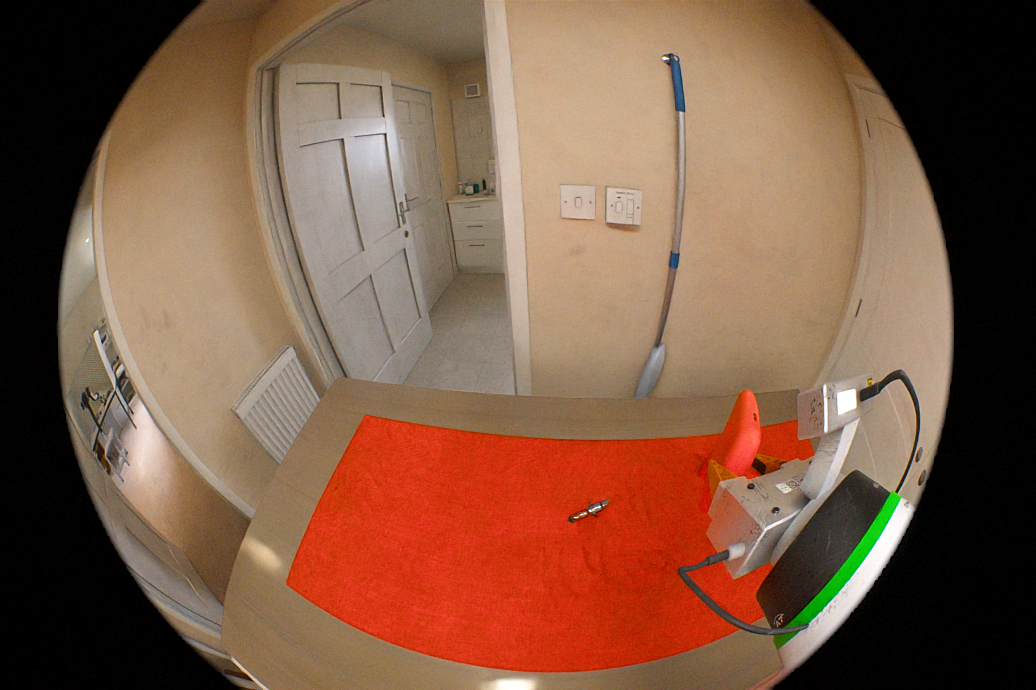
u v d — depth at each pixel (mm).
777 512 86
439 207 2729
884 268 253
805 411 86
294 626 218
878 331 324
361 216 1386
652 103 495
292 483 560
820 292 596
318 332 1215
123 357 229
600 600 345
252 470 833
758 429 170
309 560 392
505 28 429
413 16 1000
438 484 594
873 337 359
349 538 463
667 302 731
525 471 613
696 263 700
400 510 536
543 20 408
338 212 1227
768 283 660
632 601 327
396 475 612
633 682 147
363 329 1532
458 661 246
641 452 612
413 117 1973
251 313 915
